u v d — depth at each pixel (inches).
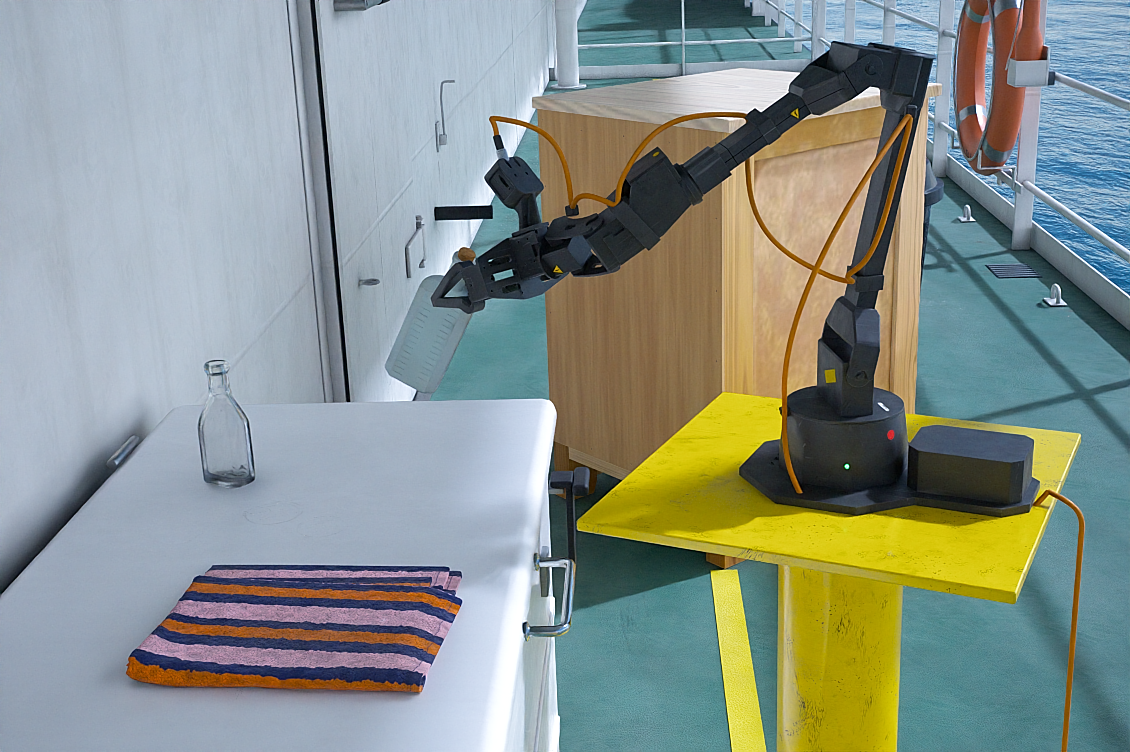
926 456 57.00
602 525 56.56
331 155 107.86
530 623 57.88
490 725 42.32
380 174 127.63
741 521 56.33
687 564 106.37
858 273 57.67
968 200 228.59
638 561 107.15
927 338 158.40
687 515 57.07
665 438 106.83
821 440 57.86
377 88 127.07
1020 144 191.34
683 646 94.66
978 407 136.58
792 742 62.96
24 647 47.86
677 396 104.70
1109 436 128.16
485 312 175.38
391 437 65.73
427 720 42.57
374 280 117.25
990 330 160.42
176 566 53.41
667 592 102.16
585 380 112.77
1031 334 158.40
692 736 84.42
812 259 104.54
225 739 42.01
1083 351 151.92
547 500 69.54
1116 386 140.91
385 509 57.79
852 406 57.79
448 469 61.69
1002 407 136.34
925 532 54.77
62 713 43.77
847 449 57.53
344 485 60.39
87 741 42.21
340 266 110.54
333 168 108.17
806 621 60.56
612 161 104.36
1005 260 190.56
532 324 169.54
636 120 101.38
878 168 56.87
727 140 55.87
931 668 90.88
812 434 58.02
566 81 390.01
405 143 141.77
